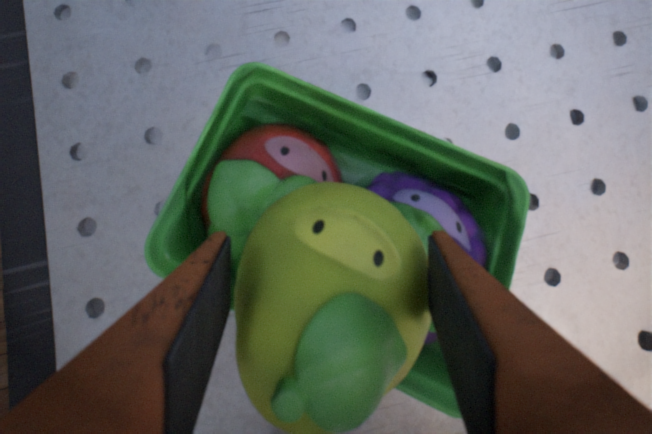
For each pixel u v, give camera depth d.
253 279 0.138
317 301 0.123
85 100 0.400
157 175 0.392
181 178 0.185
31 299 0.373
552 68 0.428
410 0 0.432
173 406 0.091
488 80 0.423
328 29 0.423
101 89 0.402
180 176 0.185
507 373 0.086
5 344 1.096
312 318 0.119
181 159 0.396
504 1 0.437
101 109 0.399
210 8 0.420
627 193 0.412
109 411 0.076
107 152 0.393
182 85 0.407
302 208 0.147
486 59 0.426
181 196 0.183
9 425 0.074
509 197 0.193
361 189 0.157
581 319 0.391
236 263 0.182
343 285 0.128
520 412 0.080
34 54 0.404
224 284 0.134
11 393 0.362
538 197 0.407
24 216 0.384
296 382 0.116
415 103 0.415
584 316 0.392
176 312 0.102
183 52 0.412
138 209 0.387
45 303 0.373
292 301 0.123
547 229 0.402
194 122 0.402
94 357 0.088
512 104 0.420
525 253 0.398
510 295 0.108
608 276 0.399
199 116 0.403
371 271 0.135
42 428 0.073
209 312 0.118
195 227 0.189
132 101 0.402
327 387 0.114
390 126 0.202
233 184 0.181
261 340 0.122
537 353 0.089
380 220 0.147
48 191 0.385
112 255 0.379
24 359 0.366
